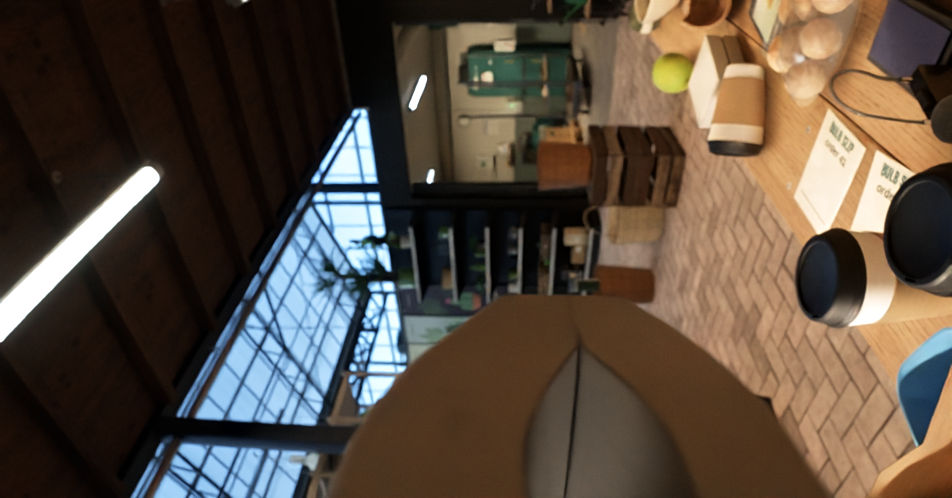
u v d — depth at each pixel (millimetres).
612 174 3662
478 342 98
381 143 6910
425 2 5858
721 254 2948
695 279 3373
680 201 3694
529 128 11992
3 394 2072
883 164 430
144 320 2988
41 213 2273
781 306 2261
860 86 462
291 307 11908
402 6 5897
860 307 321
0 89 1959
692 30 920
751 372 2540
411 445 72
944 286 243
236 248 3906
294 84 5012
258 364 10410
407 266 8021
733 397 79
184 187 3368
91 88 2551
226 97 3850
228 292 4047
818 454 1935
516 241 7631
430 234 7650
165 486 7733
